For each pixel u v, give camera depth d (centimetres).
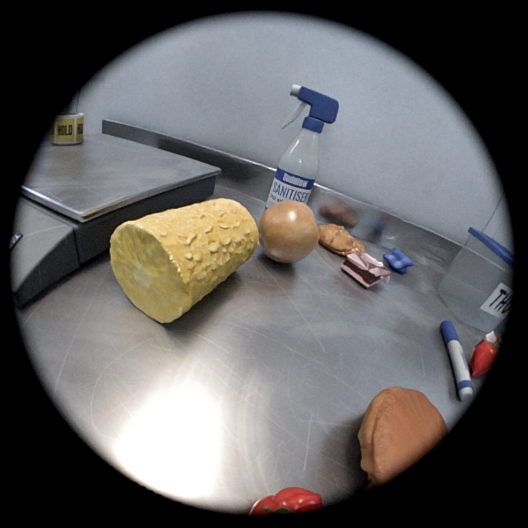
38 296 16.4
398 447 10.9
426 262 49.8
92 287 19.3
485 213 42.4
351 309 27.8
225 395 15.2
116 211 22.3
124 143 41.5
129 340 16.4
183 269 15.1
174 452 11.4
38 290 15.8
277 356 19.2
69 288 18.3
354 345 22.8
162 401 13.6
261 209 49.0
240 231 22.0
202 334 18.9
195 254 16.2
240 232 21.9
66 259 18.0
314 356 20.3
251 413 14.7
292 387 17.1
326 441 14.2
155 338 17.3
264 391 16.3
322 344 21.7
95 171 25.7
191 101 48.7
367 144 43.9
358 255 35.6
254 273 28.4
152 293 16.8
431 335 27.9
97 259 22.4
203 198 41.8
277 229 26.7
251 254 25.8
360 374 19.8
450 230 46.7
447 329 27.6
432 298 37.1
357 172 47.0
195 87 46.9
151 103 51.0
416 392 15.1
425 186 44.2
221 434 13.0
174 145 53.0
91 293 18.7
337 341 22.6
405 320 29.1
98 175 24.9
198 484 10.4
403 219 47.1
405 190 45.9
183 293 15.9
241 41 40.0
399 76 36.0
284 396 16.3
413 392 14.8
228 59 42.4
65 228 17.5
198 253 16.5
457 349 24.1
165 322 18.8
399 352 23.6
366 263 34.0
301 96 33.5
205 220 18.8
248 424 14.0
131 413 12.4
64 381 12.3
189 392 14.7
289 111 44.8
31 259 15.1
